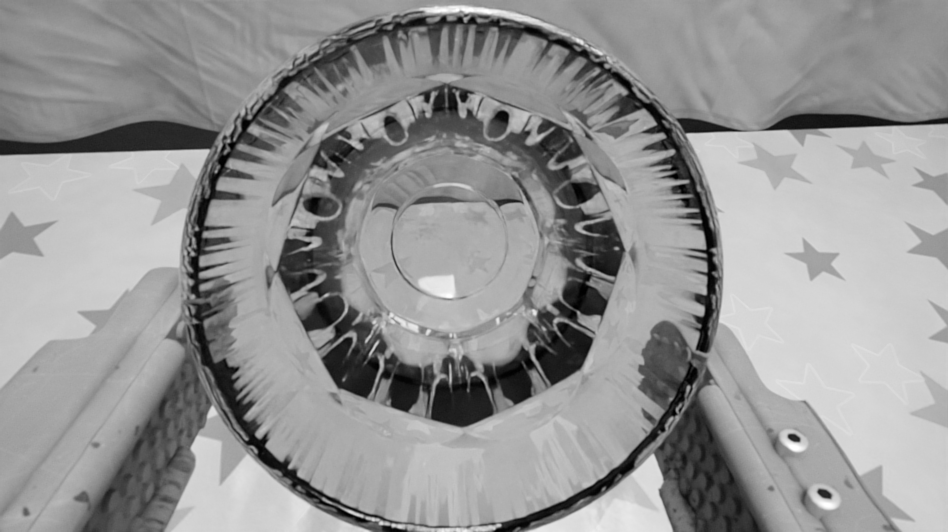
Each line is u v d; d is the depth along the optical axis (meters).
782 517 0.079
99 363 0.082
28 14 0.376
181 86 0.441
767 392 0.099
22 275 0.363
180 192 0.421
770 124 0.555
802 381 0.377
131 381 0.081
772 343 0.394
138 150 1.159
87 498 0.068
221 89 0.440
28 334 0.339
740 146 0.532
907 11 0.508
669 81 0.513
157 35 0.412
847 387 0.378
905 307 0.429
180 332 0.095
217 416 0.320
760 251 0.449
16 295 0.354
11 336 0.337
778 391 0.371
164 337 0.090
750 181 0.502
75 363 0.081
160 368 0.085
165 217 0.405
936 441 0.360
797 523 0.078
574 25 0.449
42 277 0.364
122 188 0.417
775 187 0.500
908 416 0.370
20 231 0.384
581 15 0.449
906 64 0.547
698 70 0.516
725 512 0.095
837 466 0.087
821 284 0.434
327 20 0.415
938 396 0.382
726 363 0.106
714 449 0.100
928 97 0.569
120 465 0.074
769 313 0.411
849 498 0.082
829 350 0.396
